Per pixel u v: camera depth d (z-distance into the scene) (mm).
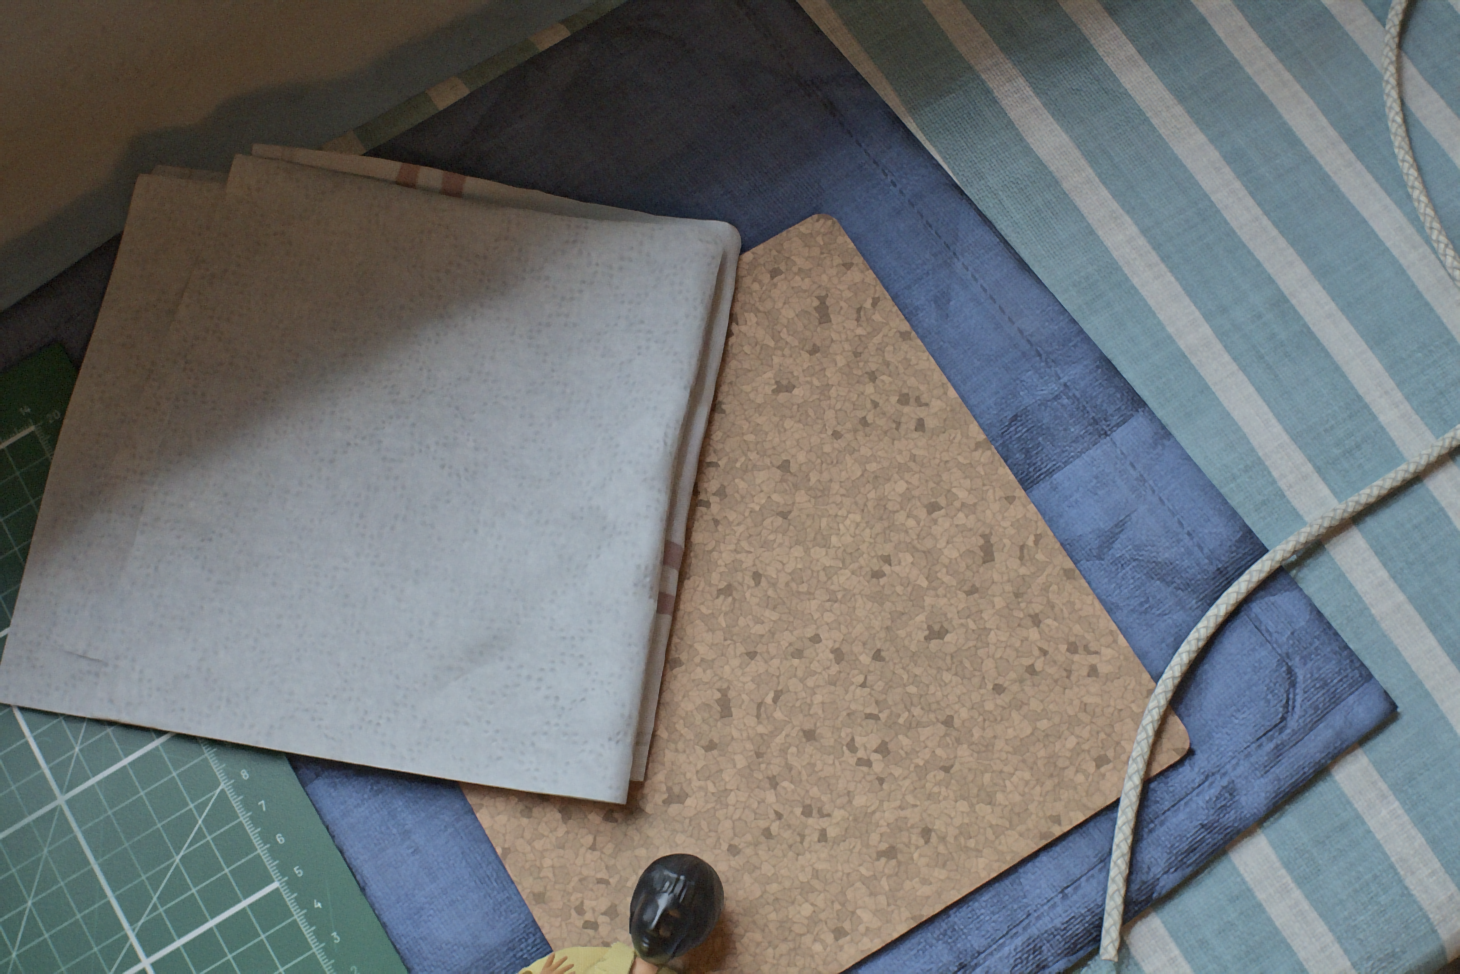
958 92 545
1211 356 516
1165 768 475
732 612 488
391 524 489
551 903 464
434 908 467
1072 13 554
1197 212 531
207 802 475
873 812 470
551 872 467
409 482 492
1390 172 534
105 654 480
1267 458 506
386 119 549
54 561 492
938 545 493
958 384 511
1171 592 491
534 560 484
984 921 463
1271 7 553
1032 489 501
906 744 476
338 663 478
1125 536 496
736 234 522
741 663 484
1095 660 482
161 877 469
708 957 459
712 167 535
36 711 483
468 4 605
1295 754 475
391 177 525
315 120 614
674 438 486
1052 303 518
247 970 461
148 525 491
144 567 487
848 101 541
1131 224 530
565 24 560
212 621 482
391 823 475
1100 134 540
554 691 471
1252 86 544
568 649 474
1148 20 553
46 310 525
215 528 491
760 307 517
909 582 490
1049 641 484
